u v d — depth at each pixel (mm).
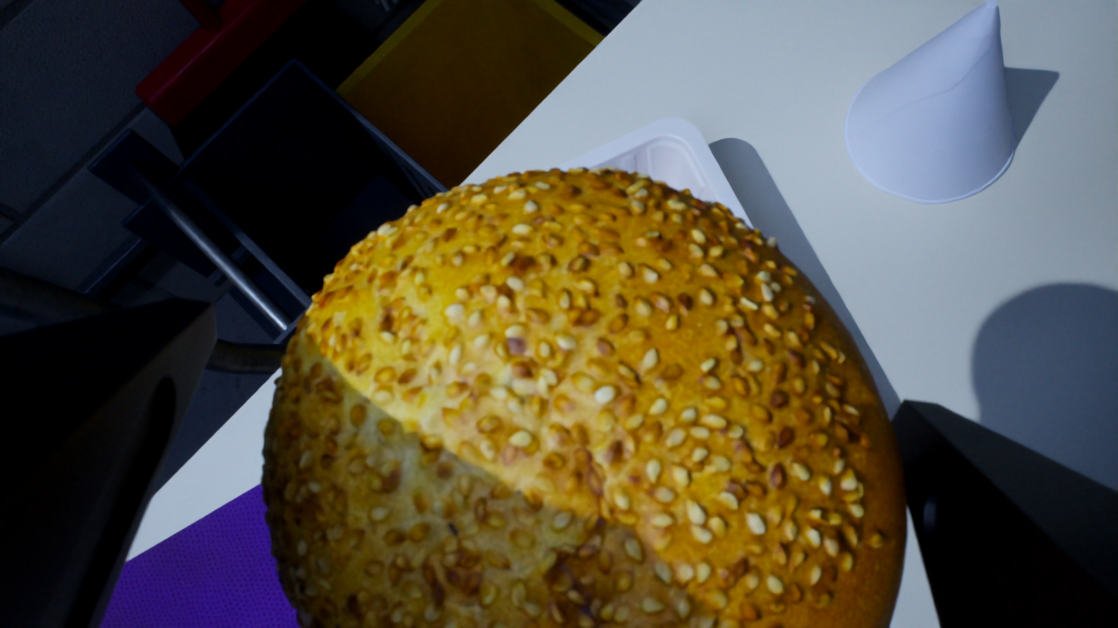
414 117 1118
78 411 66
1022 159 383
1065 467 88
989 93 338
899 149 369
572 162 369
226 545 386
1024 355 358
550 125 424
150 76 998
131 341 80
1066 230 371
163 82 993
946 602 86
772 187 397
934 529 91
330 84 1181
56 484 62
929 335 367
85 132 1034
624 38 432
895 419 101
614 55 430
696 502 78
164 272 1294
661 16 433
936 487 91
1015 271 369
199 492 397
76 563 69
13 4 875
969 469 85
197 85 1022
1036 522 75
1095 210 371
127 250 1126
